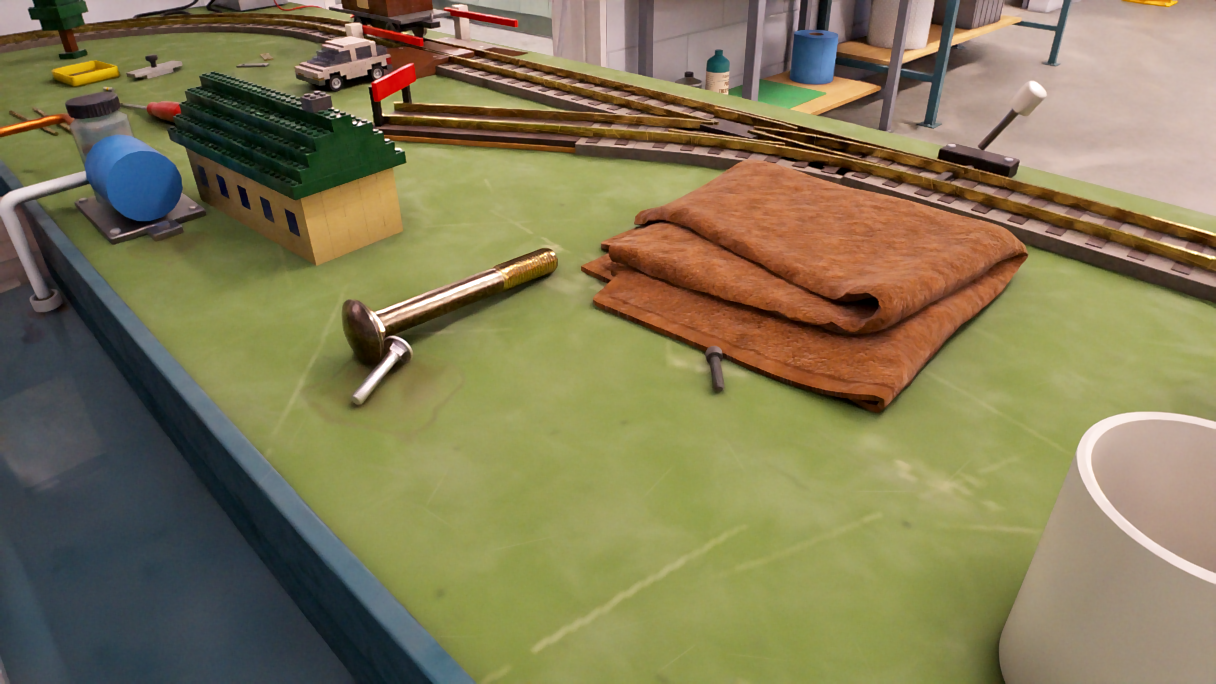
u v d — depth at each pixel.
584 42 2.706
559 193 0.679
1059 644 0.238
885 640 0.292
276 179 0.536
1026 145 3.188
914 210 0.557
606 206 0.653
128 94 1.021
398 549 0.335
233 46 1.269
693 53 3.035
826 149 0.708
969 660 0.283
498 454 0.388
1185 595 0.196
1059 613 0.236
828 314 0.450
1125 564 0.208
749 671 0.283
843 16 3.742
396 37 1.033
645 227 0.600
